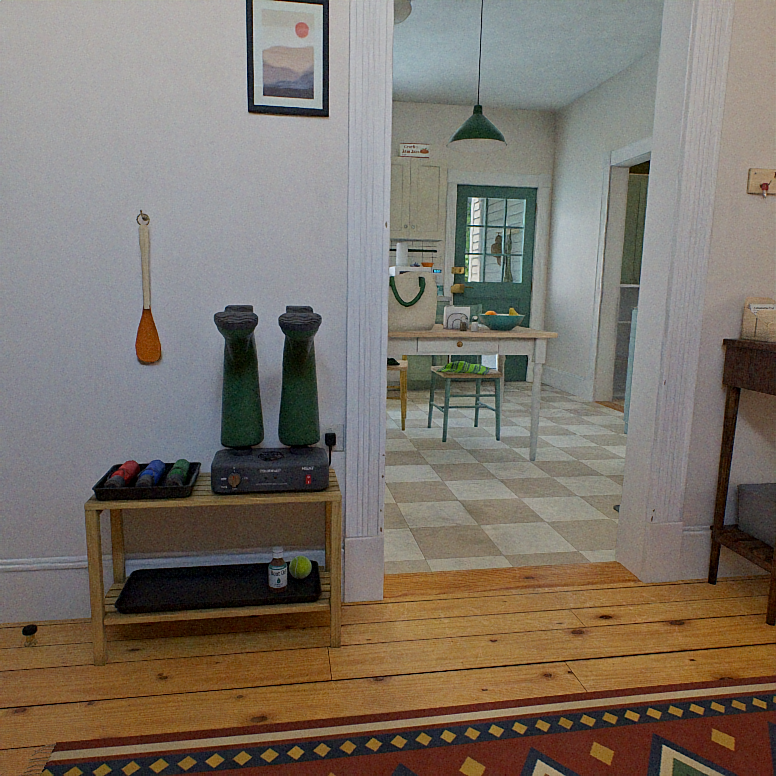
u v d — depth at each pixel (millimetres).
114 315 1709
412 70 5145
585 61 4871
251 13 1627
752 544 1947
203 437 1803
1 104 1582
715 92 1865
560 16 4080
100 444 1760
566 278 6068
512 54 4754
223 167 1692
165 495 1562
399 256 5989
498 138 3412
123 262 1690
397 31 4367
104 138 1633
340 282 1794
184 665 1601
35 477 1746
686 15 1853
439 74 5229
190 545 1850
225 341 1611
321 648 1688
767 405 2090
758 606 1959
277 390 1816
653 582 2101
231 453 1686
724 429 2020
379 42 1686
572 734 1372
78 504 1777
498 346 3451
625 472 2213
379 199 1757
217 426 1805
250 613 1633
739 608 1944
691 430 2059
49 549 1785
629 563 2183
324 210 1753
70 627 1767
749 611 1927
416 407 5118
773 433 2112
